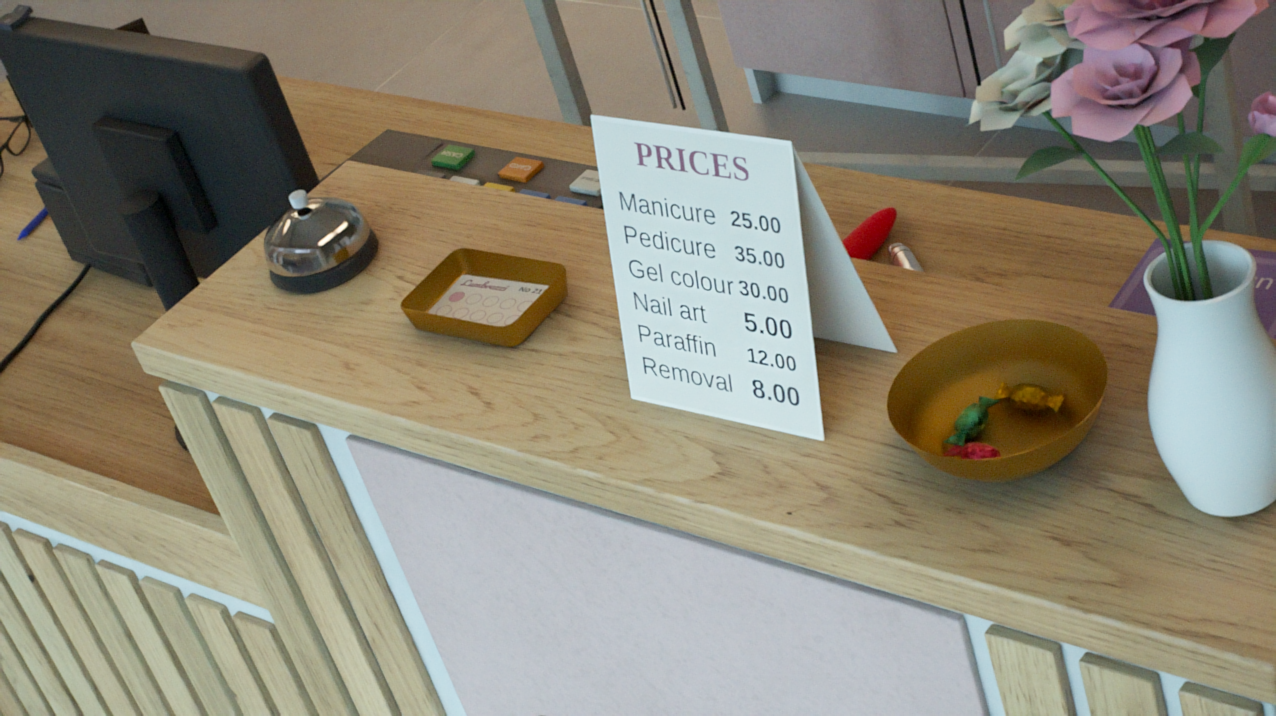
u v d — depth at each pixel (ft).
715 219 4.714
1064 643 4.338
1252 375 4.093
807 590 4.701
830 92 12.715
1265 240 6.518
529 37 14.276
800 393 4.767
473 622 5.658
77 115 6.901
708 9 13.942
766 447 4.816
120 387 7.516
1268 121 3.766
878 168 11.284
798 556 4.627
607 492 4.908
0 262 8.401
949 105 12.236
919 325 5.006
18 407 7.586
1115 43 3.745
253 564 6.188
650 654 5.239
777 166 4.559
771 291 4.701
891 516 4.543
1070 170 10.794
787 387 4.782
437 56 14.405
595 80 13.622
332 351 5.543
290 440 5.626
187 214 6.752
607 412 5.058
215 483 6.023
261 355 5.613
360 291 5.723
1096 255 6.674
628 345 5.013
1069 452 4.451
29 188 8.803
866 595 4.588
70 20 16.347
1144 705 4.252
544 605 5.393
